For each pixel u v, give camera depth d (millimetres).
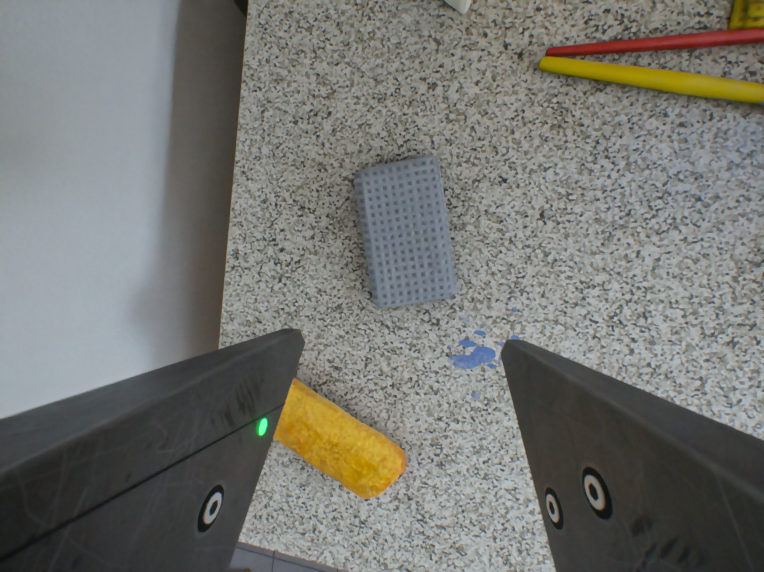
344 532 240
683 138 192
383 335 227
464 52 209
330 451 208
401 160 201
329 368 235
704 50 188
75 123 211
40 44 187
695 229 193
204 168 333
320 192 230
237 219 241
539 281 209
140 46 248
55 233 207
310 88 227
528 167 206
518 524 219
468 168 212
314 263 233
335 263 230
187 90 298
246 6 411
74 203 216
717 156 189
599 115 198
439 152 215
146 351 290
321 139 228
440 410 223
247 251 241
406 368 226
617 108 196
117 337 260
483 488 221
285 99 230
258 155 236
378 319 227
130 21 238
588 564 56
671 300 197
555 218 205
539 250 208
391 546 234
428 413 225
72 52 204
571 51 195
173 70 280
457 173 214
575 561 60
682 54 189
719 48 186
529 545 218
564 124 202
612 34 195
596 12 196
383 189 202
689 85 181
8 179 181
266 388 85
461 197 214
